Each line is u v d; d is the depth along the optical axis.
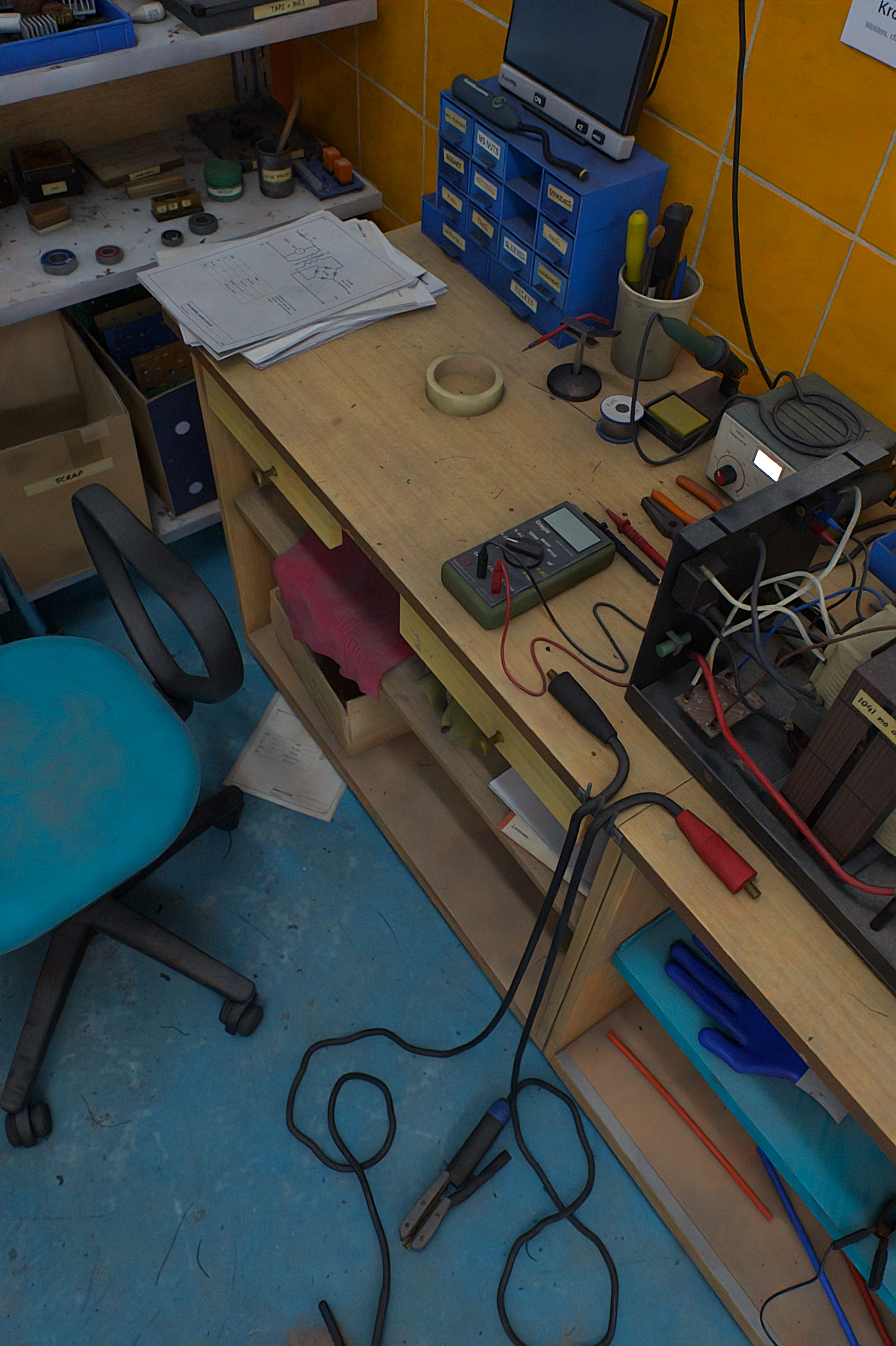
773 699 0.953
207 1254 1.360
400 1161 1.439
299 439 1.166
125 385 1.747
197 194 1.642
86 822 1.171
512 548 1.013
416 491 1.122
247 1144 1.444
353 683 1.780
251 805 1.776
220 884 1.683
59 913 1.123
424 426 1.190
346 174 1.699
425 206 1.411
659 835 0.874
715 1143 1.350
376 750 1.703
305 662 1.690
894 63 0.969
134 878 1.562
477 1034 1.552
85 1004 1.554
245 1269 1.351
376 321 1.310
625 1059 1.412
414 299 1.306
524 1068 1.524
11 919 1.099
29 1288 1.328
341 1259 1.363
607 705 0.956
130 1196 1.398
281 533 1.544
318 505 1.220
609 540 1.038
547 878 1.215
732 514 0.787
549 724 0.940
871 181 1.046
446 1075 1.513
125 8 1.439
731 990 1.116
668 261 1.160
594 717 0.918
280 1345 1.302
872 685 0.709
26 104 1.679
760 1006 0.806
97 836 1.159
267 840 1.736
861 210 1.069
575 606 1.029
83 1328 1.304
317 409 1.200
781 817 0.868
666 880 0.849
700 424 1.174
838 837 0.813
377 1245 1.375
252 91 1.870
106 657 1.316
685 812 0.865
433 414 1.203
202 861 1.707
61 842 1.154
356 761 1.688
